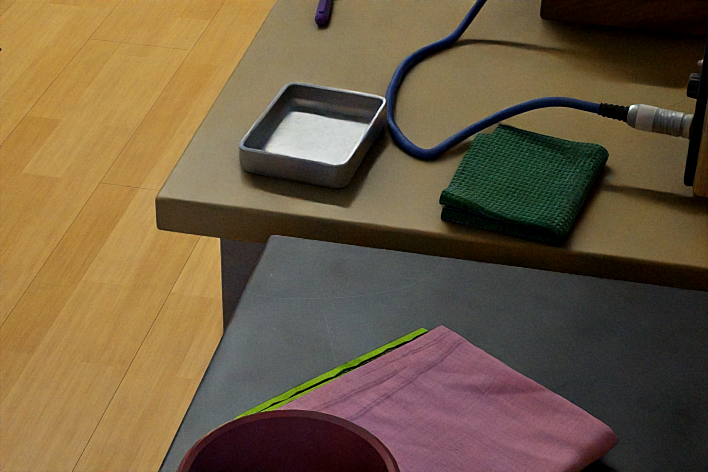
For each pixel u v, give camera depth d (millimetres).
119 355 1947
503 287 789
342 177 881
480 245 847
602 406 708
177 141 2421
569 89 1001
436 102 982
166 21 2800
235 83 999
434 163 915
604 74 1021
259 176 899
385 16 1092
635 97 993
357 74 1014
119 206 2252
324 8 1077
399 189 889
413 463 659
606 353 742
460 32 1056
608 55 1045
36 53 2678
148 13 2828
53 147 2397
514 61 1035
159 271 2110
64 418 1839
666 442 687
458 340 730
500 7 1109
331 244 820
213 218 876
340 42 1055
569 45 1058
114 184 2305
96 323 2004
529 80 1011
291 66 1022
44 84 2578
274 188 887
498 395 696
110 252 2148
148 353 1951
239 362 731
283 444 558
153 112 2501
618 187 896
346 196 881
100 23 2787
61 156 2374
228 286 939
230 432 546
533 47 1054
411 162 916
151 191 2290
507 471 654
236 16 2824
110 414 1847
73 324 2001
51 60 2656
